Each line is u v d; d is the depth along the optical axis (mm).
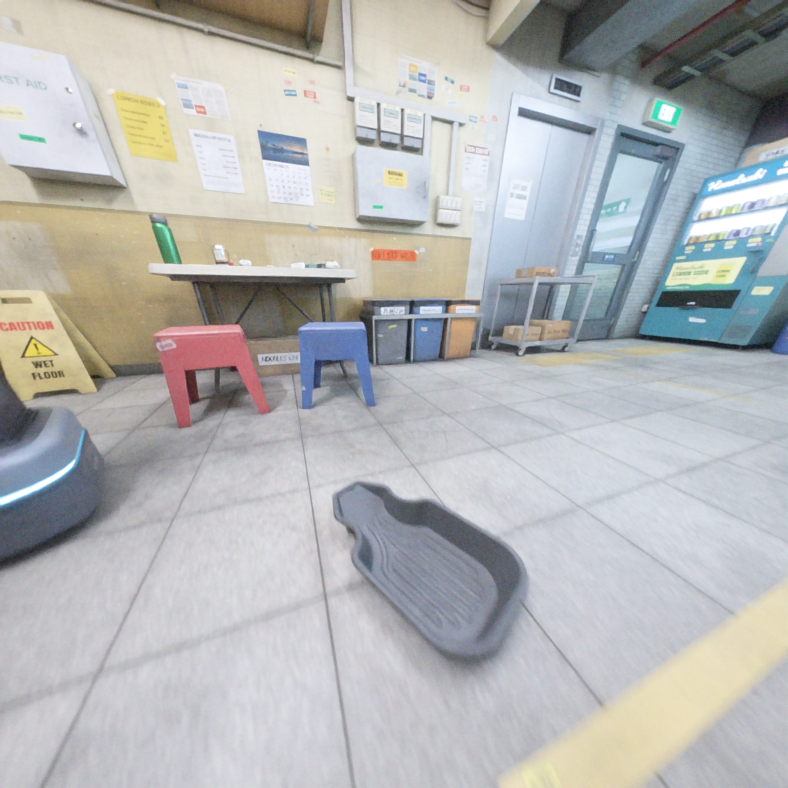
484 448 896
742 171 2298
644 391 1433
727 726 314
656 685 347
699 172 2611
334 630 406
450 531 547
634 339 3203
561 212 2364
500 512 629
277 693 342
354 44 1462
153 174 1423
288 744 303
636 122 2182
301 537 565
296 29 1347
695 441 934
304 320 1991
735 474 760
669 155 2403
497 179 2014
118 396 1392
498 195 2056
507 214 2210
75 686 349
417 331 2000
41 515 513
